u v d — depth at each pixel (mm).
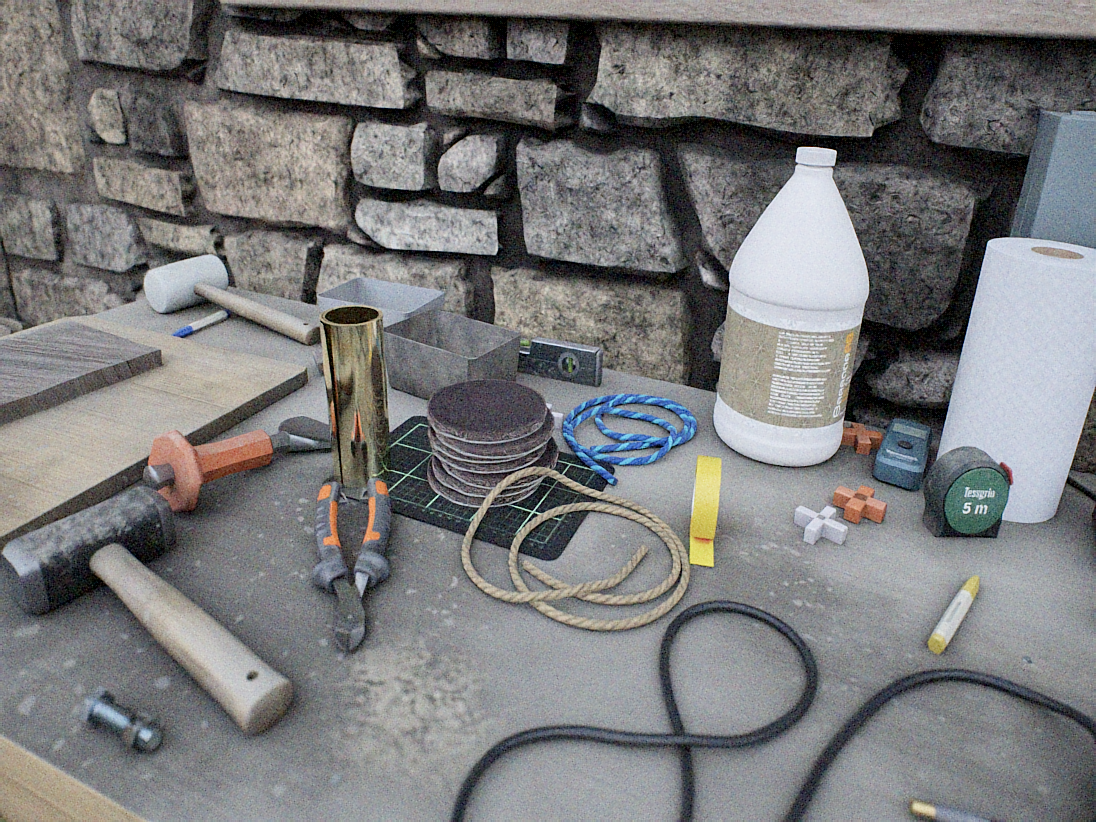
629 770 464
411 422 867
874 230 936
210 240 1423
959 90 848
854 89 900
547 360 1000
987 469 681
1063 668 562
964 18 798
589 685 524
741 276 787
